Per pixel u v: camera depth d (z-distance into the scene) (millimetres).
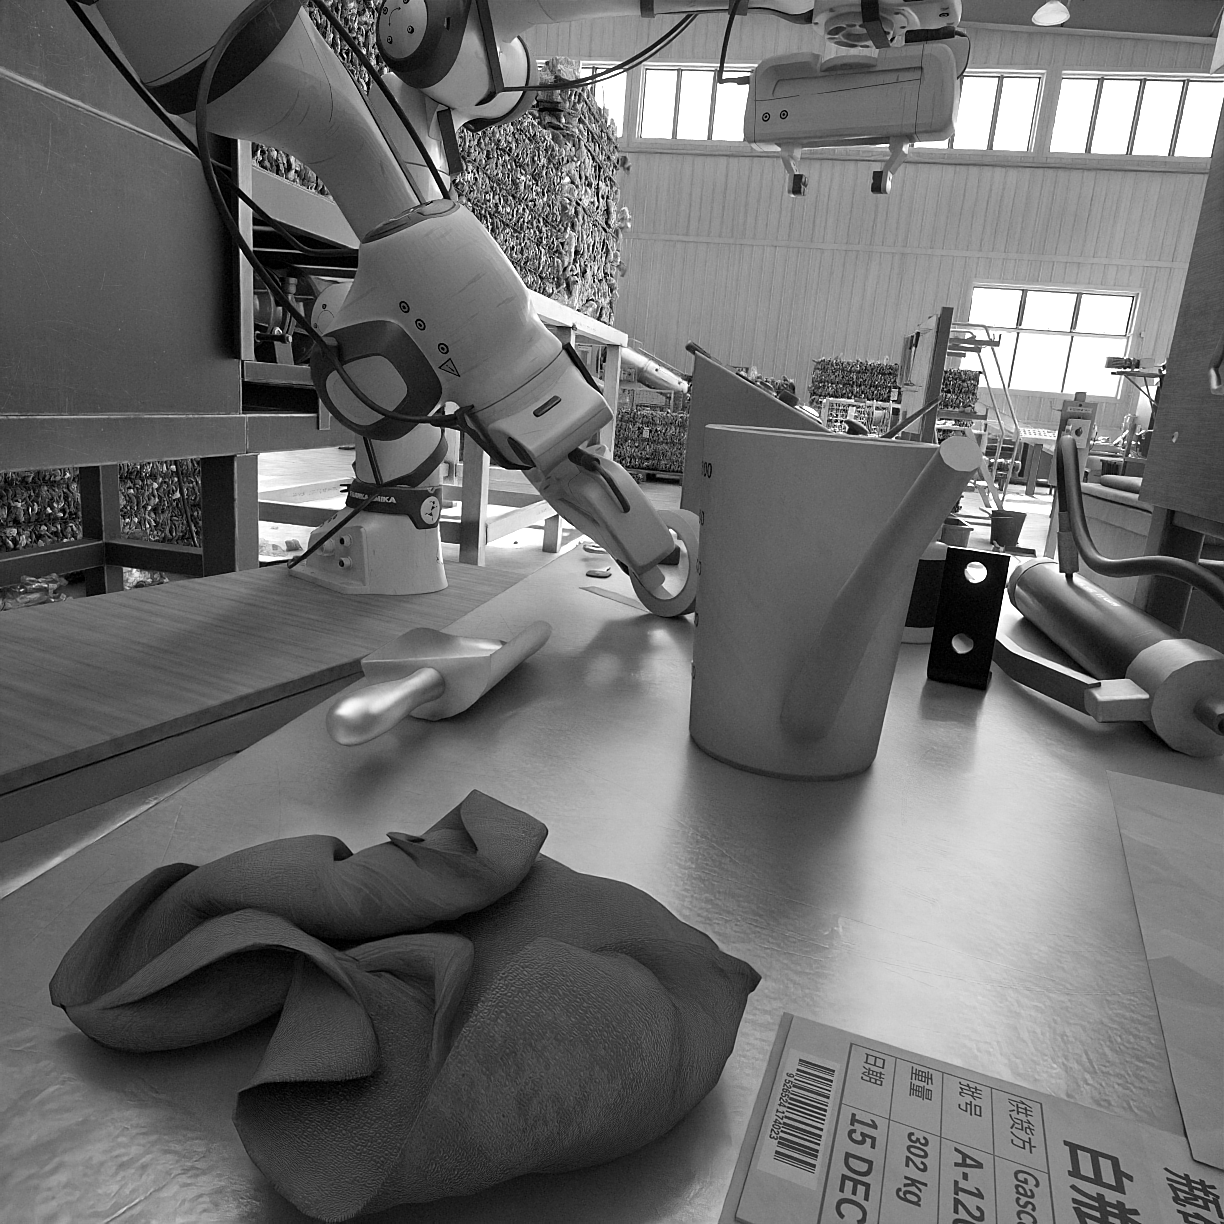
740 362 17956
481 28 978
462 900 251
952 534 6464
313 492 5221
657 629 667
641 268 17955
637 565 616
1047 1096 228
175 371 1925
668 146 17374
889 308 17225
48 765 615
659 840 347
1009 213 16489
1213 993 279
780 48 16640
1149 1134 219
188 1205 181
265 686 786
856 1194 195
